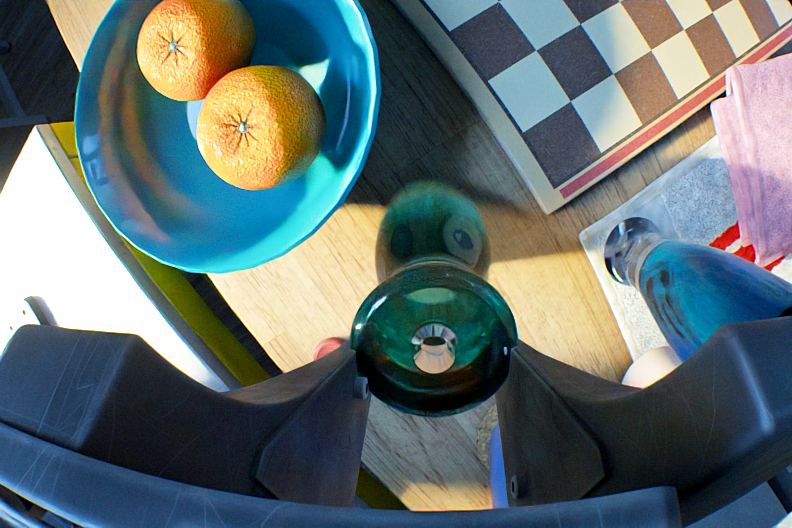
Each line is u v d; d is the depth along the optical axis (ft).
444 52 0.693
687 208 0.732
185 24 0.532
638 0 0.597
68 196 0.845
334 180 0.703
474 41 0.679
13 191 0.865
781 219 0.626
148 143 0.777
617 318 0.824
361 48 0.591
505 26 0.662
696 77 0.624
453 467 1.011
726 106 0.610
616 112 0.680
